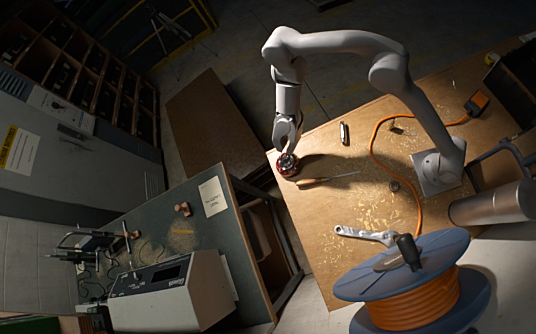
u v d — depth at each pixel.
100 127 1.391
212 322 0.473
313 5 2.262
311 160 0.663
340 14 2.051
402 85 0.277
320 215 0.597
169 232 0.804
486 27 1.350
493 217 0.276
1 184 0.533
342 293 0.272
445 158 0.396
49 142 0.884
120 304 0.522
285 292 0.835
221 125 1.443
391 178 0.558
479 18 1.408
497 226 0.365
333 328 0.380
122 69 1.993
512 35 1.200
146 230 0.854
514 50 0.386
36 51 0.983
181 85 2.530
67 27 1.239
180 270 0.530
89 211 1.090
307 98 1.797
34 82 0.852
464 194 0.458
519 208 0.203
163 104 2.533
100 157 1.281
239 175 1.259
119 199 1.317
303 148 0.686
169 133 2.278
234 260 0.676
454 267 0.221
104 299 0.701
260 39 2.314
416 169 0.529
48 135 0.886
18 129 0.684
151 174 1.803
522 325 0.100
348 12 2.025
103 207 1.148
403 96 0.304
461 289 0.209
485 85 0.511
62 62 1.210
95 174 1.184
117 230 0.929
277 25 2.318
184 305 0.455
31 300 0.639
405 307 0.210
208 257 0.628
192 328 0.425
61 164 0.935
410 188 0.528
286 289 0.865
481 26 1.377
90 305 0.646
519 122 0.414
